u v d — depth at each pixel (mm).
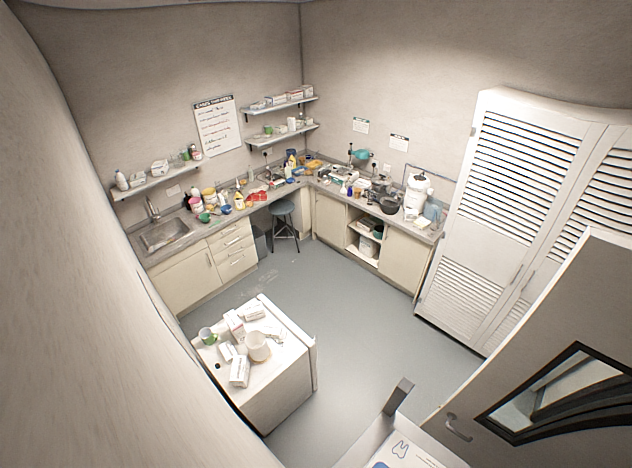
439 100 2072
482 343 2073
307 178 3082
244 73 2528
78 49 1475
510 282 1665
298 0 2348
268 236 3708
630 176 945
